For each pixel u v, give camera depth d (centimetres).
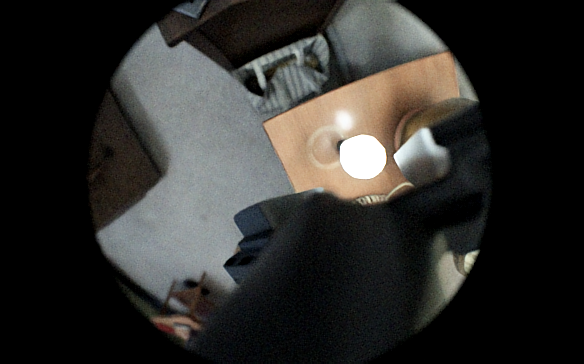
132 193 61.1
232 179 93.3
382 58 45.2
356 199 32.4
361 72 61.0
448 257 34.1
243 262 9.3
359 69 61.2
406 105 26.0
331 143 28.0
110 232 103.6
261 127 83.1
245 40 39.3
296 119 25.9
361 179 31.3
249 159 89.4
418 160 6.8
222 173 91.4
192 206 98.5
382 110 26.2
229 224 106.0
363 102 25.5
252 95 54.4
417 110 25.3
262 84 57.4
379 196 32.0
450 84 24.5
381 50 43.5
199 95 73.9
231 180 93.5
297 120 26.0
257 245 9.1
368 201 31.4
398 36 34.2
